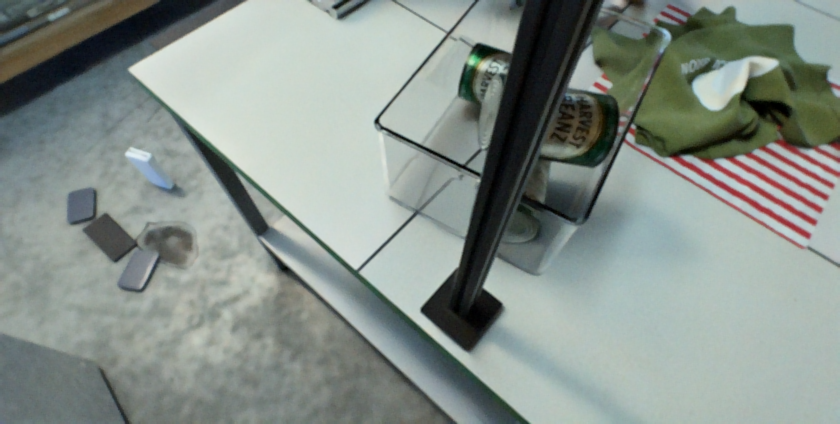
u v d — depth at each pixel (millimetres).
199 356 1096
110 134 1424
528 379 420
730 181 539
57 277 1185
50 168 1354
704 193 531
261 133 556
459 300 417
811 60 652
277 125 563
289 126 563
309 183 521
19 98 1488
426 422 1038
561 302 459
